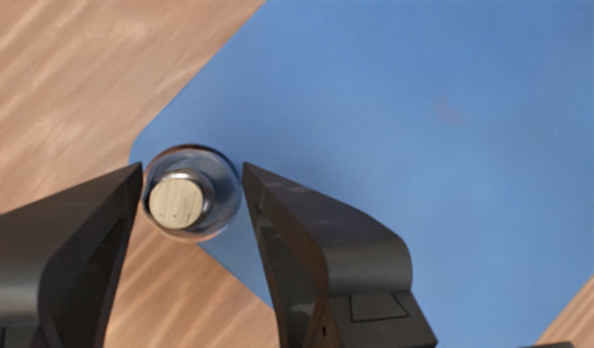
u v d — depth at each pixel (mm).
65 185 206
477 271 240
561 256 247
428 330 74
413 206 232
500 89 235
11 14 198
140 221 212
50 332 69
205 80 211
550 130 241
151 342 217
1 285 62
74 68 203
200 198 115
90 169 207
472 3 230
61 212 86
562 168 244
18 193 203
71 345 93
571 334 254
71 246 76
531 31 236
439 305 237
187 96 210
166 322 217
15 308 62
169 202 114
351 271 77
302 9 216
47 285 66
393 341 71
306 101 219
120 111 208
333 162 223
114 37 205
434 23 227
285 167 220
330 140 222
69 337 93
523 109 238
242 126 215
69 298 99
